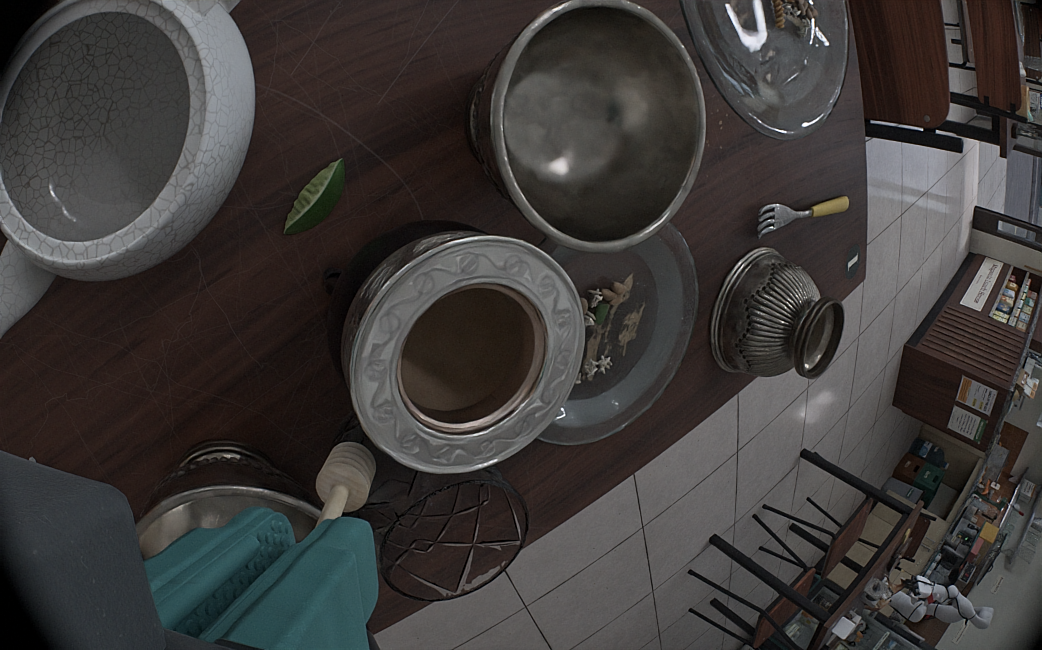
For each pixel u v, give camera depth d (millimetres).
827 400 2444
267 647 59
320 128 228
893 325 2754
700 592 2420
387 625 352
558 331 211
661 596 2182
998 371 2472
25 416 172
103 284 189
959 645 2735
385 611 347
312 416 273
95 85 151
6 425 165
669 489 1858
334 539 107
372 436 180
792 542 2980
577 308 212
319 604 77
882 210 2204
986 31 908
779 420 2179
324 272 252
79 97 148
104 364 198
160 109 176
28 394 172
